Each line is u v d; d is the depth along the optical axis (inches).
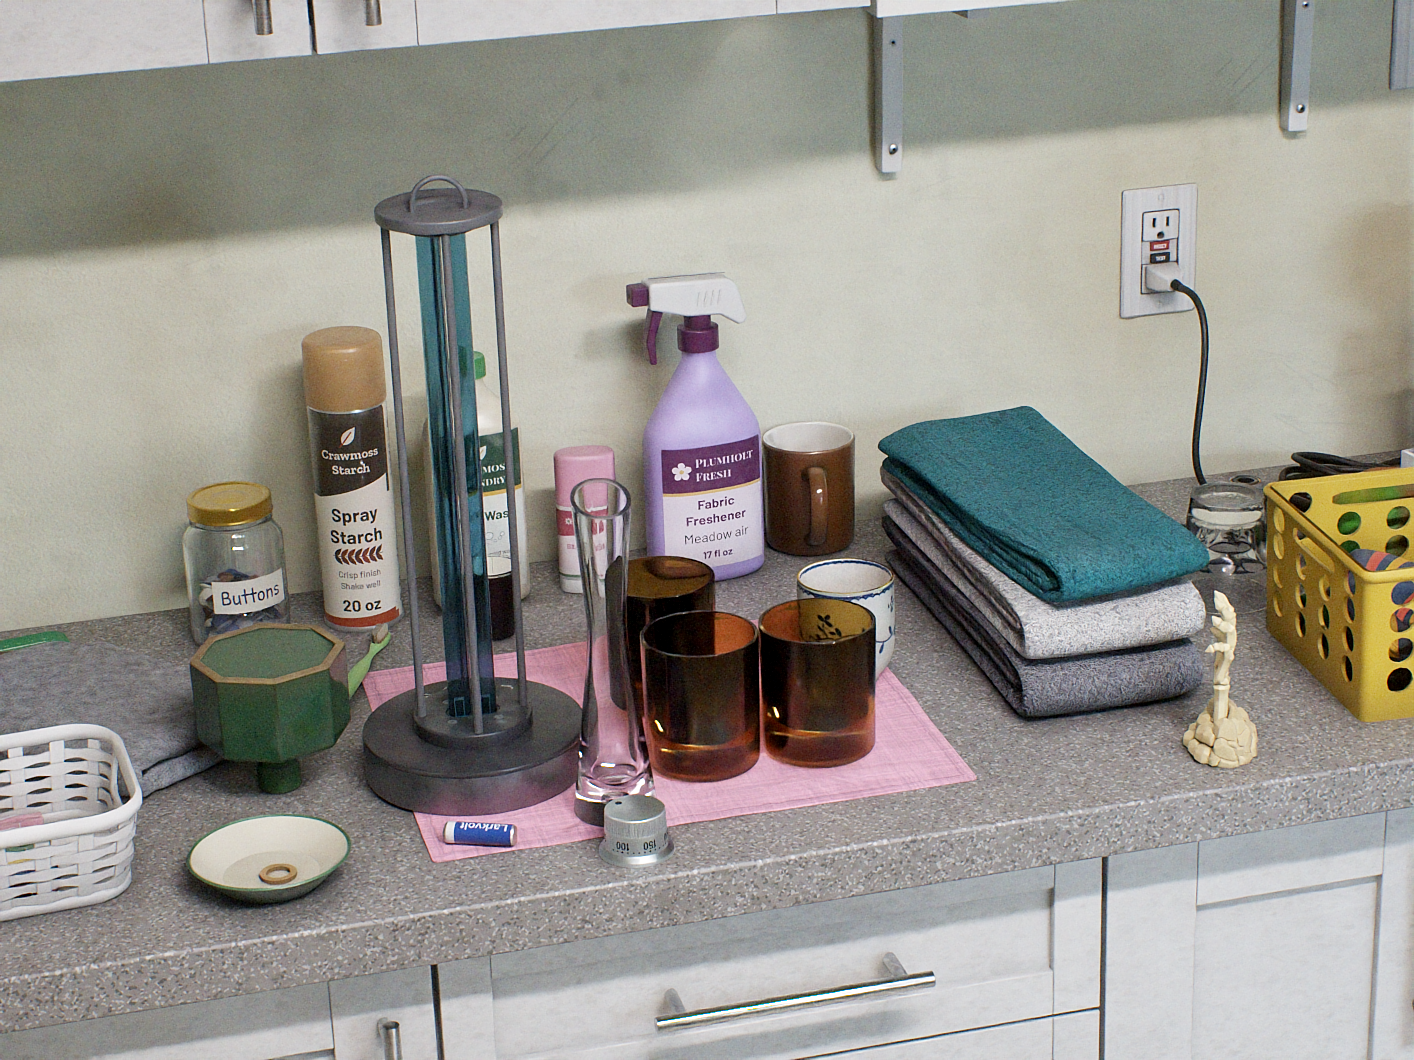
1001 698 86.72
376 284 94.04
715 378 93.76
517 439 93.02
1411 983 86.77
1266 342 103.25
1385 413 105.52
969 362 100.49
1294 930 85.38
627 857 77.62
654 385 97.75
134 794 76.42
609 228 95.44
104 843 79.56
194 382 93.59
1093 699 84.81
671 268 96.48
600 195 94.97
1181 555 84.62
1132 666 85.01
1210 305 102.16
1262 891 84.22
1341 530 92.65
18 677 87.14
